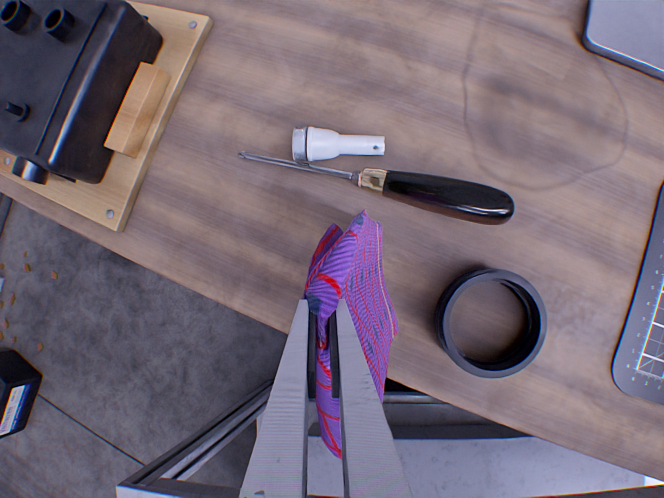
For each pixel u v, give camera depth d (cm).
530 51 33.6
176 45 37.8
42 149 31.3
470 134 34.0
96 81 32.0
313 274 13.5
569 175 32.4
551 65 33.2
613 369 30.4
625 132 31.8
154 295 132.8
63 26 31.0
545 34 33.5
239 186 36.9
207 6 38.9
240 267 36.3
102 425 133.0
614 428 30.3
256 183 36.6
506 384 32.1
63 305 138.6
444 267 33.6
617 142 31.9
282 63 37.1
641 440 29.8
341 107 35.9
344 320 12.3
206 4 39.0
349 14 36.5
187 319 130.3
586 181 32.2
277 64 37.2
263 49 37.5
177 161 38.1
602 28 32.4
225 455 125.2
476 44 34.4
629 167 31.6
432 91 34.7
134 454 130.3
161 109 37.4
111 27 31.3
